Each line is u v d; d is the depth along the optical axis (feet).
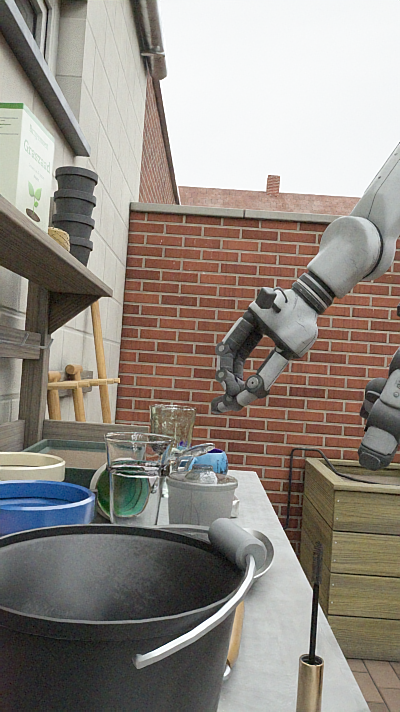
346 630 7.480
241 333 2.760
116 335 9.502
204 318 9.973
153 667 0.820
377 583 7.489
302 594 2.034
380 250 2.571
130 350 9.974
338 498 7.519
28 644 0.802
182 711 0.861
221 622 0.906
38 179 2.987
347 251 2.578
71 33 6.111
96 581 1.235
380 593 7.486
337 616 7.491
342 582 7.494
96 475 2.777
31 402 4.385
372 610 7.482
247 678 1.450
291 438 9.911
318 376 9.929
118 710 0.808
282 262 9.980
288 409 9.922
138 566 1.242
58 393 5.718
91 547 1.241
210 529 1.158
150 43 9.832
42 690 0.803
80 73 6.101
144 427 4.477
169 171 17.330
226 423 9.928
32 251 2.821
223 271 9.987
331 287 2.611
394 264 9.958
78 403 6.072
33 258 3.017
